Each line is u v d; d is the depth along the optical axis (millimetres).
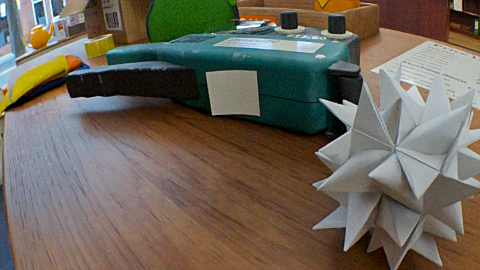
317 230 107
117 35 512
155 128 193
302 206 119
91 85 227
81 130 203
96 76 220
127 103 238
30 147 188
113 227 116
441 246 85
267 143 164
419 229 70
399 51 309
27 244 103
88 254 101
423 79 227
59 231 112
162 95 208
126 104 236
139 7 477
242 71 166
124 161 161
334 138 162
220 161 154
